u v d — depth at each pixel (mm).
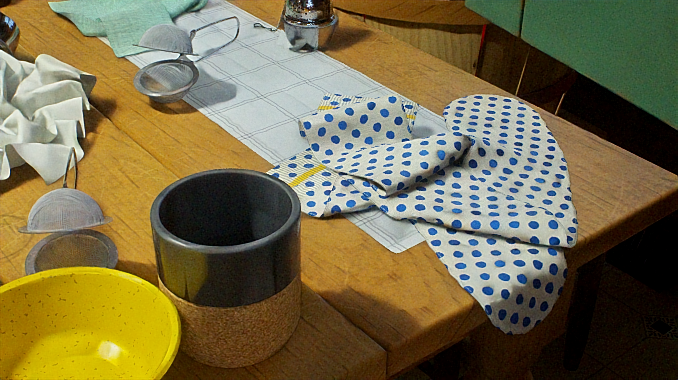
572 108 1859
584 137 723
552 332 747
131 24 865
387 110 698
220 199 518
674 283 1772
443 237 601
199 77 802
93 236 558
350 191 638
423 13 983
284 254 468
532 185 656
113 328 497
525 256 583
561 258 589
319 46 851
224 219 524
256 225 523
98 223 523
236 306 467
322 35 843
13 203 631
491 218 601
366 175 631
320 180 657
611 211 634
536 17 360
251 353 488
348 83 795
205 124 732
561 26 348
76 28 894
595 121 1821
